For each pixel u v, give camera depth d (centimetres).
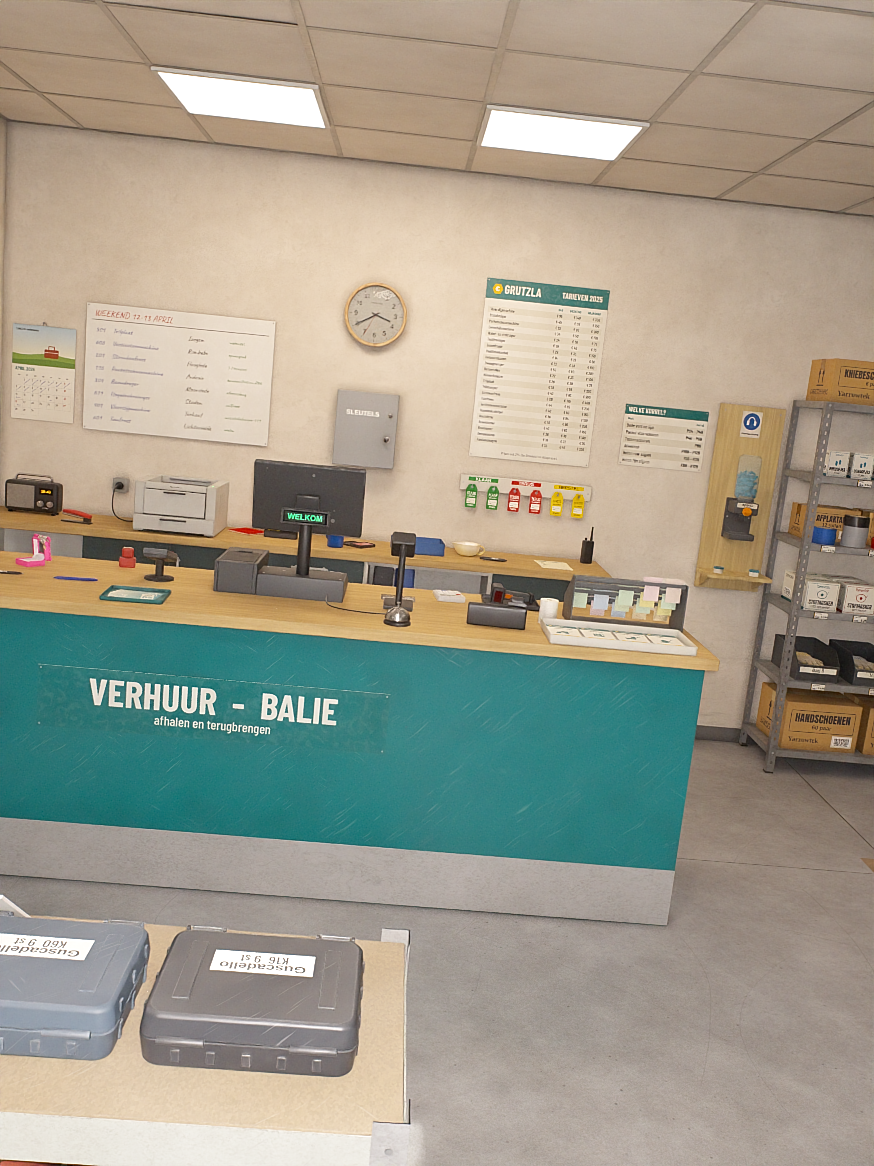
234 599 335.1
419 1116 244.3
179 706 326.7
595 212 497.5
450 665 327.4
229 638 323.6
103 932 148.1
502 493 521.4
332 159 489.5
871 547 496.3
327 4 289.6
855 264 505.7
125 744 329.0
